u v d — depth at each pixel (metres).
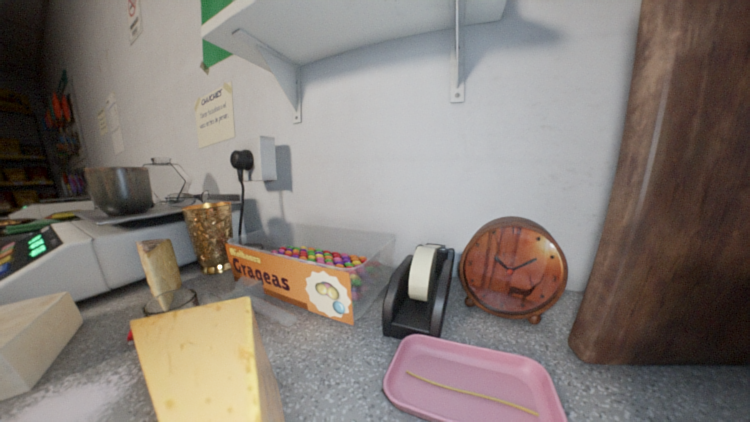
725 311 0.110
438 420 0.112
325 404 0.134
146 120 0.669
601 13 0.186
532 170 0.260
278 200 0.454
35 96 1.880
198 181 0.582
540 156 0.252
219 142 0.500
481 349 0.163
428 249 0.221
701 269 0.107
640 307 0.122
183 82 0.519
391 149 0.333
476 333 0.203
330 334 0.209
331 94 0.350
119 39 0.655
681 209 0.102
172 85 0.547
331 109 0.357
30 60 1.579
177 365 0.070
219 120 0.482
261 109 0.419
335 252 0.360
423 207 0.335
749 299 0.105
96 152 1.094
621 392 0.120
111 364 0.143
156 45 0.546
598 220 0.238
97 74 0.835
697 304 0.113
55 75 1.324
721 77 0.082
